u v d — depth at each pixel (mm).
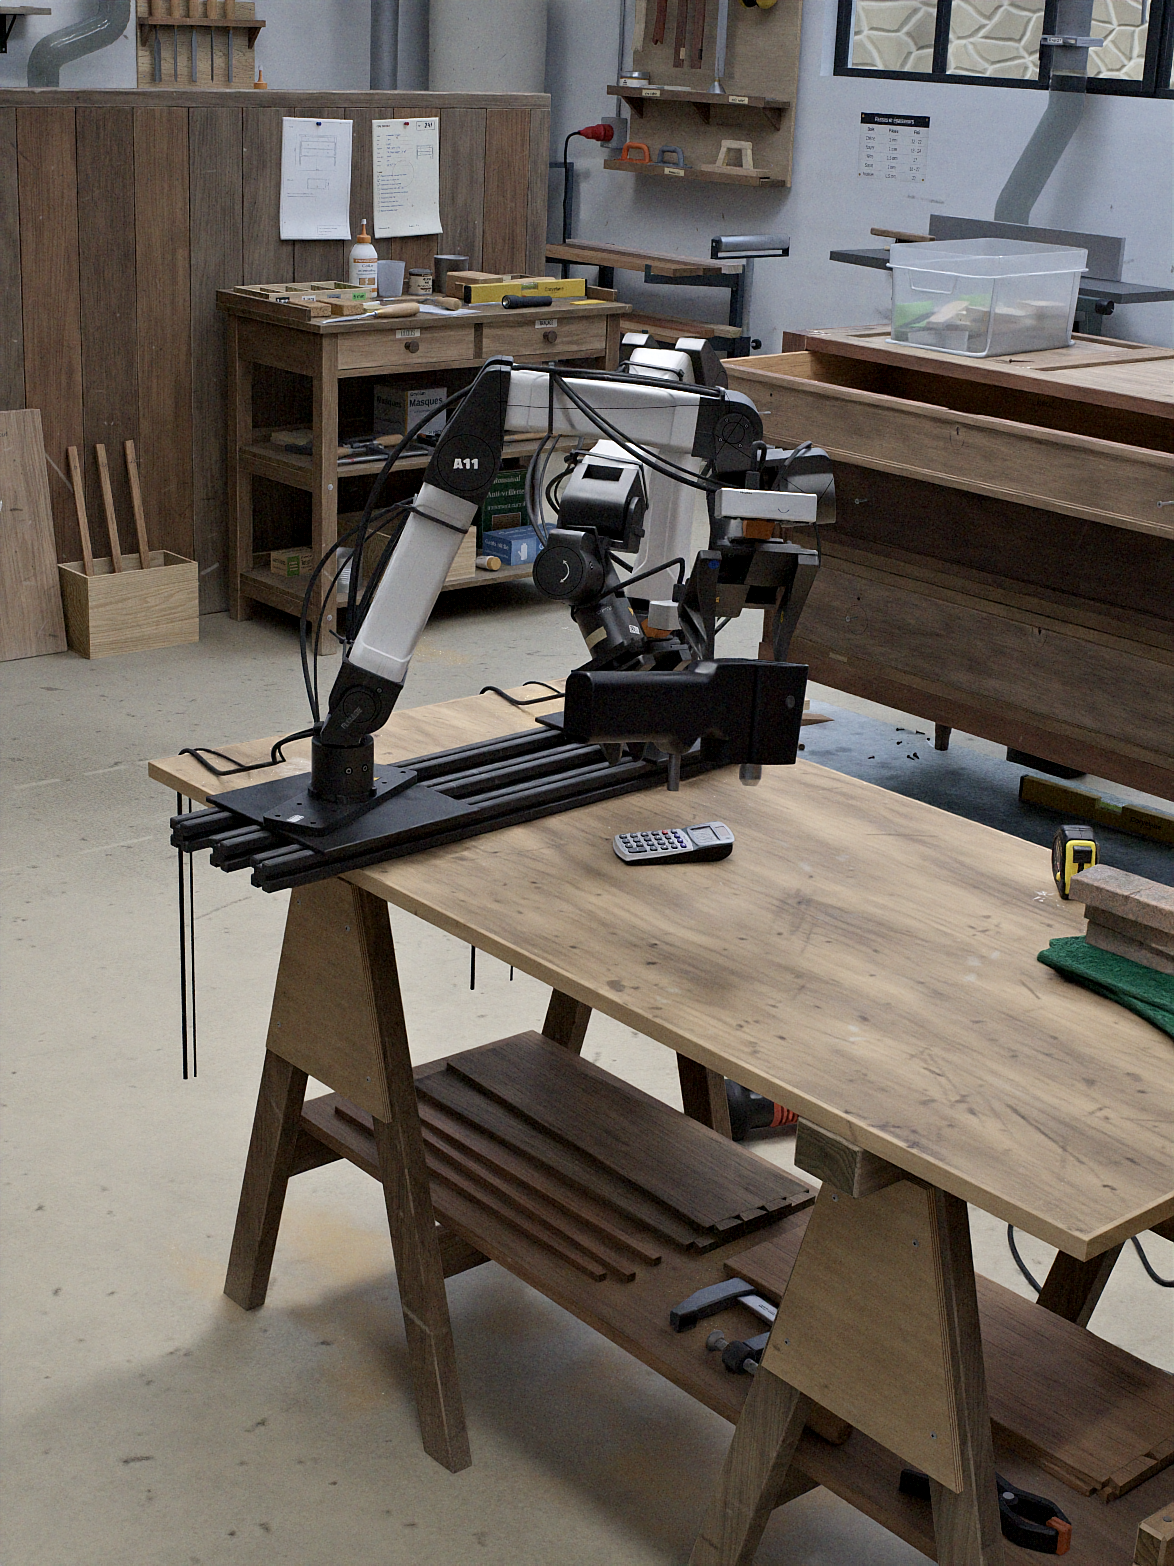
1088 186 6722
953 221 6762
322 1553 2288
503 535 5886
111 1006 3513
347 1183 3017
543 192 6095
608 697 1920
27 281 5188
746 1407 2014
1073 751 3784
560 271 8638
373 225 5768
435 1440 2436
